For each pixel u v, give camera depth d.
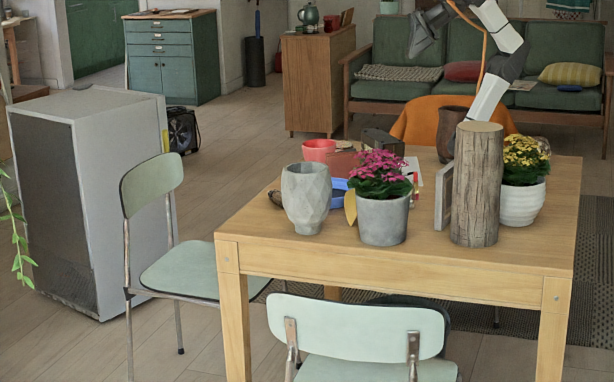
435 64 5.628
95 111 2.927
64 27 7.539
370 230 1.903
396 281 1.910
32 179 3.123
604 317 3.003
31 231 3.252
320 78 5.374
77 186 2.925
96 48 8.226
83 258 3.048
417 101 3.141
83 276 3.101
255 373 2.752
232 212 4.263
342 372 1.908
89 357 2.878
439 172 1.947
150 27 6.536
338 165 2.348
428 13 2.106
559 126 5.695
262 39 7.213
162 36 6.555
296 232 2.013
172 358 2.862
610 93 4.784
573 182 2.299
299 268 1.992
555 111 4.977
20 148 3.115
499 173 1.830
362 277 1.939
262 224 2.074
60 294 3.248
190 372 2.769
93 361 2.851
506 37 2.179
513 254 1.836
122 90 3.273
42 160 3.032
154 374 2.761
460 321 3.034
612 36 7.250
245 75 7.393
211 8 6.834
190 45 6.494
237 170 4.959
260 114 6.321
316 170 2.017
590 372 2.657
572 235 1.927
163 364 2.823
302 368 1.927
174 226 3.326
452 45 5.575
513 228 1.985
